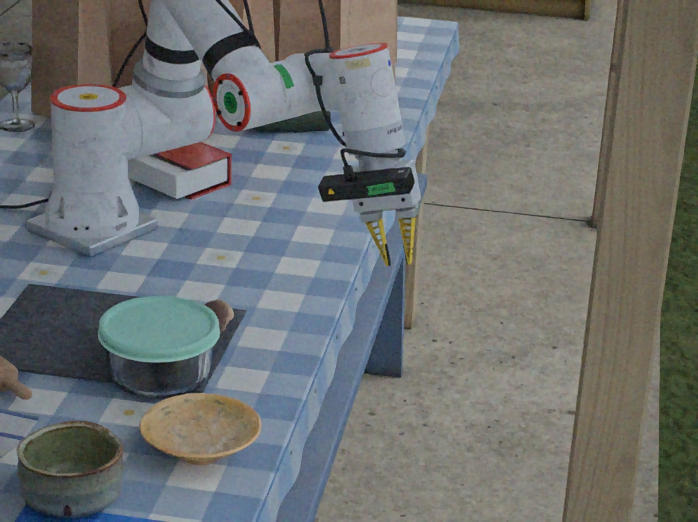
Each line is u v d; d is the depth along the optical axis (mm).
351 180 2092
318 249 2552
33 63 3002
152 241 2552
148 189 2738
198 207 2679
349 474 3312
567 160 4929
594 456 2112
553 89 5513
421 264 4223
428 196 4632
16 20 5947
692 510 3247
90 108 2439
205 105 2576
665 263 1979
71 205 2501
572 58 5826
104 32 2953
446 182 4731
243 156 2890
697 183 4808
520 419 3538
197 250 2530
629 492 2126
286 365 2212
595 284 2005
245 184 2775
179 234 2580
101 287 2400
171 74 2499
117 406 2096
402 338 3645
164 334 2101
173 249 2529
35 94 3022
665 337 3914
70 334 2257
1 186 2722
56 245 2524
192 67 2508
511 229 4449
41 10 2948
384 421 3505
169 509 1892
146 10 3102
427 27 3630
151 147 2537
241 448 1941
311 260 2515
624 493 2128
